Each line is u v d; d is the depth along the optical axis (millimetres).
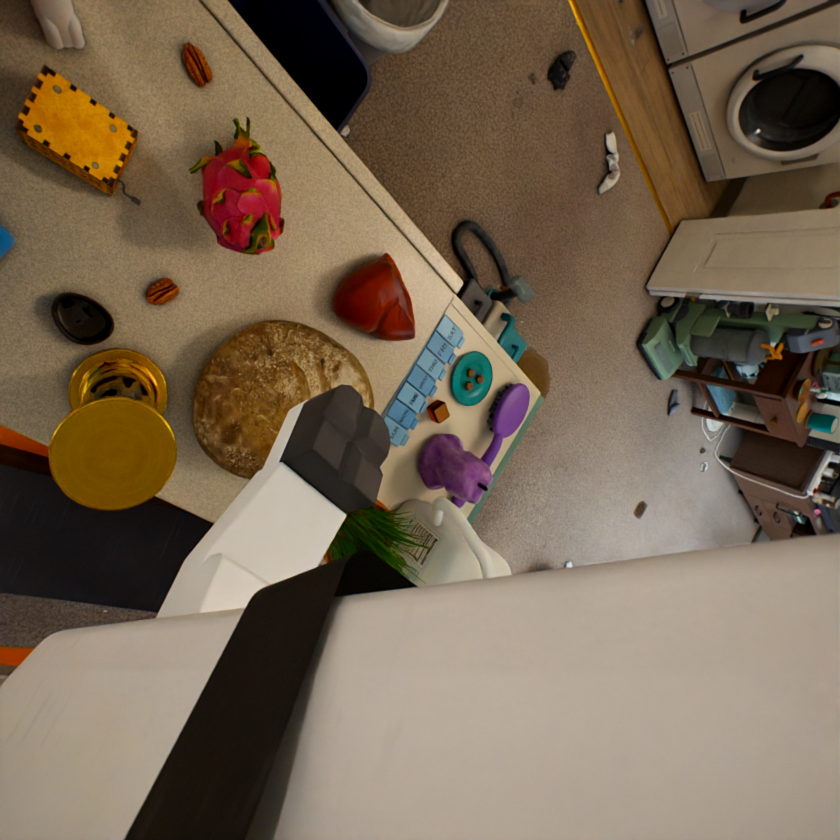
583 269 2078
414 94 1484
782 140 2012
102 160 378
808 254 1837
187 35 421
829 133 1842
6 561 936
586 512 2527
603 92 1900
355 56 1012
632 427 2572
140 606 1093
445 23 1483
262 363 468
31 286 404
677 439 2865
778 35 1720
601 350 2275
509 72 1647
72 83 389
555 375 2141
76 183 404
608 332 2272
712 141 2184
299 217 509
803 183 2233
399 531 645
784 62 1735
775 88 2135
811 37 1674
